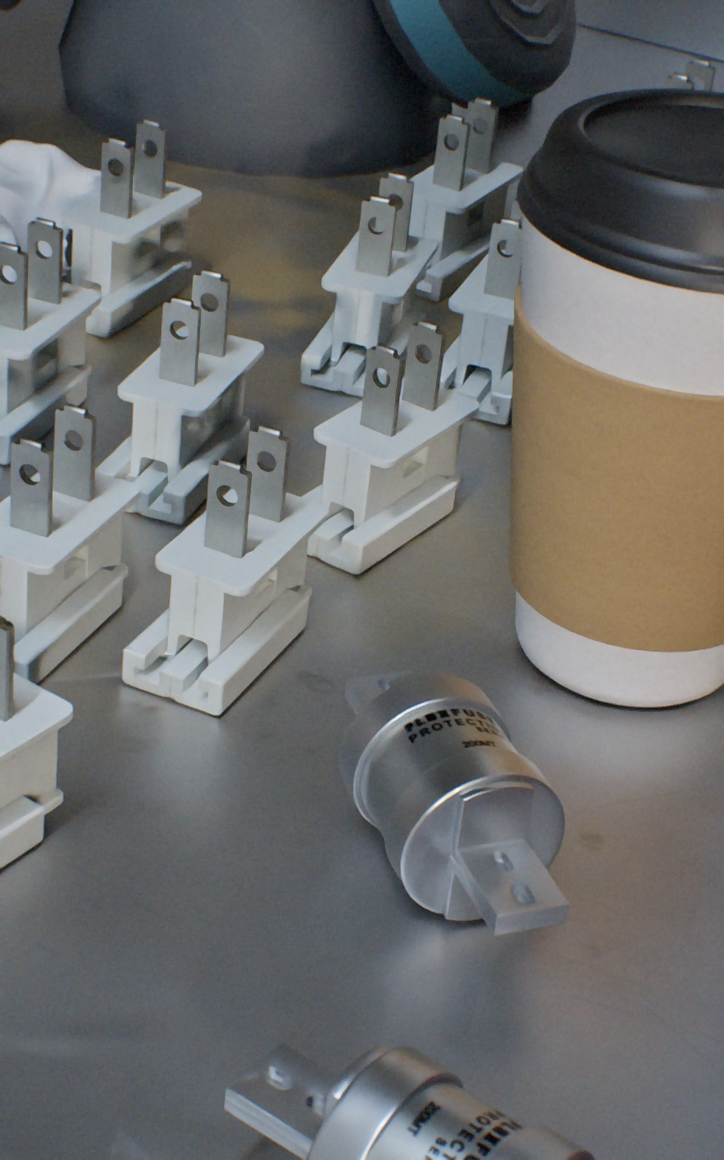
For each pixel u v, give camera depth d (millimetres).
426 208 583
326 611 456
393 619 456
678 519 404
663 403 390
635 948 378
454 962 370
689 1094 350
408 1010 360
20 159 582
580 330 392
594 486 406
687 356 385
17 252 487
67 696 423
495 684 440
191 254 596
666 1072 354
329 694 431
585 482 406
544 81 636
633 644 423
